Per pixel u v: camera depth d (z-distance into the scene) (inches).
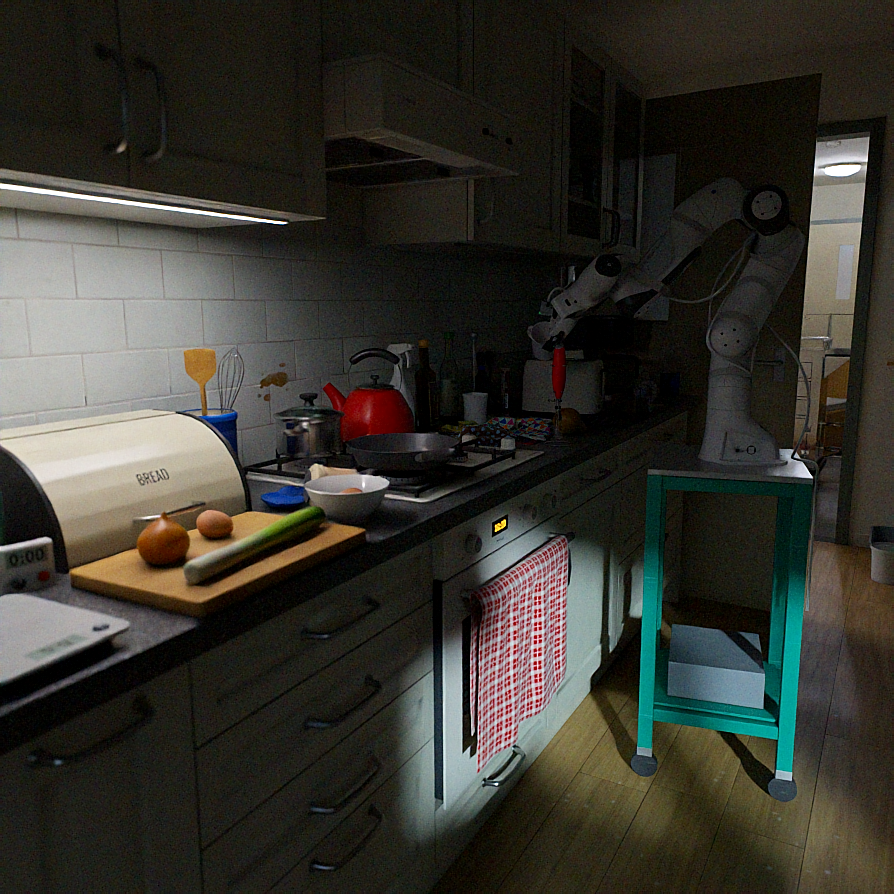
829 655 114.95
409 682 57.88
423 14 68.66
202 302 67.50
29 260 53.98
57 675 32.19
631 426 96.68
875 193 154.79
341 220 83.02
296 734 46.93
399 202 83.36
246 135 51.73
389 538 51.01
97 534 46.18
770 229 76.63
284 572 42.82
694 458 84.85
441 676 61.42
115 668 33.32
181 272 65.27
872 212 155.51
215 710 40.84
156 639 35.55
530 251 97.05
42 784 32.75
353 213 84.71
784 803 81.18
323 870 48.95
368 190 85.05
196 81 47.86
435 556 59.42
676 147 127.53
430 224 81.91
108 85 42.70
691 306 129.94
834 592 139.83
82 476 46.89
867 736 93.64
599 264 80.60
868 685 106.01
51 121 40.41
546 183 94.56
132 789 36.97
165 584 40.06
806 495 75.53
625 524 104.17
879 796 82.39
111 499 47.53
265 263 73.70
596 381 102.59
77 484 46.33
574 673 90.86
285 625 45.30
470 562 62.85
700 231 79.77
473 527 62.81
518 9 84.96
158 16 45.48
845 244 336.73
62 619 35.91
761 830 77.06
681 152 127.24
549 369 103.89
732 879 70.58
